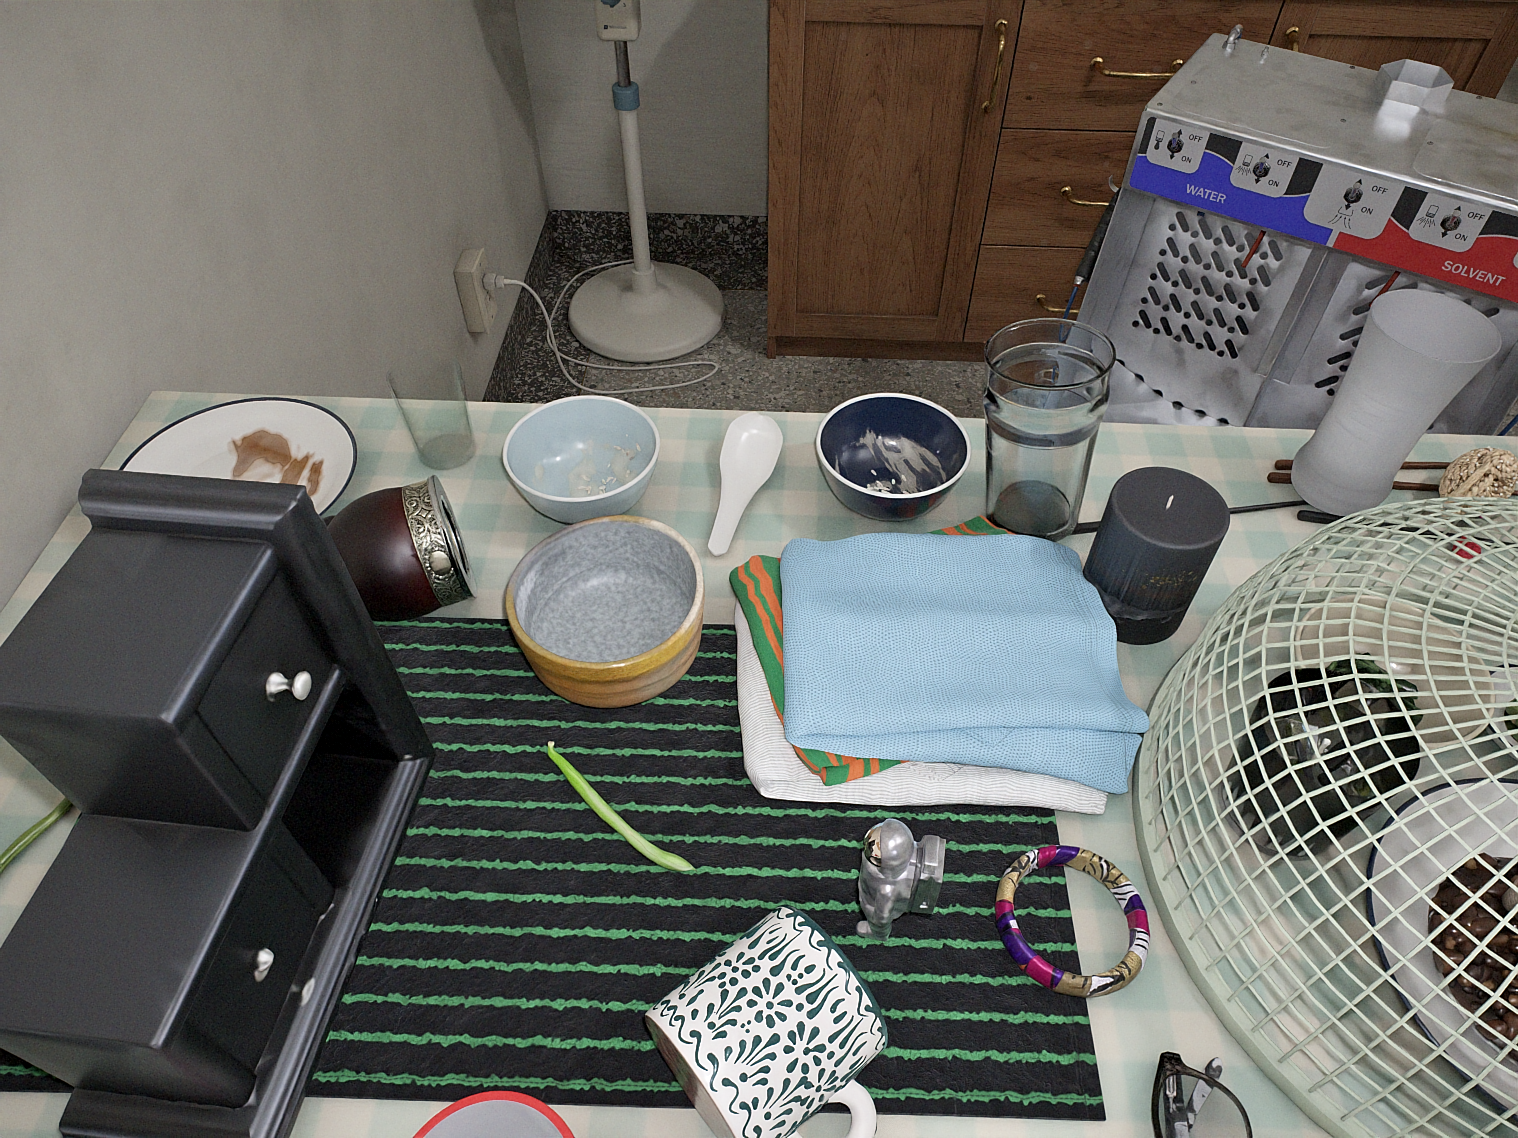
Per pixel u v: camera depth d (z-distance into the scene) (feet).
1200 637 2.044
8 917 1.892
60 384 2.642
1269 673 2.283
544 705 2.192
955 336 6.718
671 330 6.973
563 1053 1.734
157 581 1.495
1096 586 2.292
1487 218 3.178
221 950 1.521
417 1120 1.677
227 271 3.389
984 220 6.120
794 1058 1.500
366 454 2.722
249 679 1.534
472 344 5.950
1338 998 1.820
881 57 5.433
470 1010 1.779
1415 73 3.670
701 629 2.194
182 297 3.148
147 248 2.972
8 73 2.433
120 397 2.877
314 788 1.980
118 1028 1.385
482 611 2.376
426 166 5.129
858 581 2.283
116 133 2.821
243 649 1.513
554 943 1.857
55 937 1.468
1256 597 1.900
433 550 2.174
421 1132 1.390
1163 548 2.093
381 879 1.892
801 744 1.987
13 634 1.434
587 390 6.633
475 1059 1.727
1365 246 3.424
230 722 1.496
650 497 2.627
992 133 5.691
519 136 6.763
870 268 6.392
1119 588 2.229
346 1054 1.730
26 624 1.445
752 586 2.241
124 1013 1.398
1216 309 4.655
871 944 1.861
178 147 3.101
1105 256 4.008
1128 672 2.281
